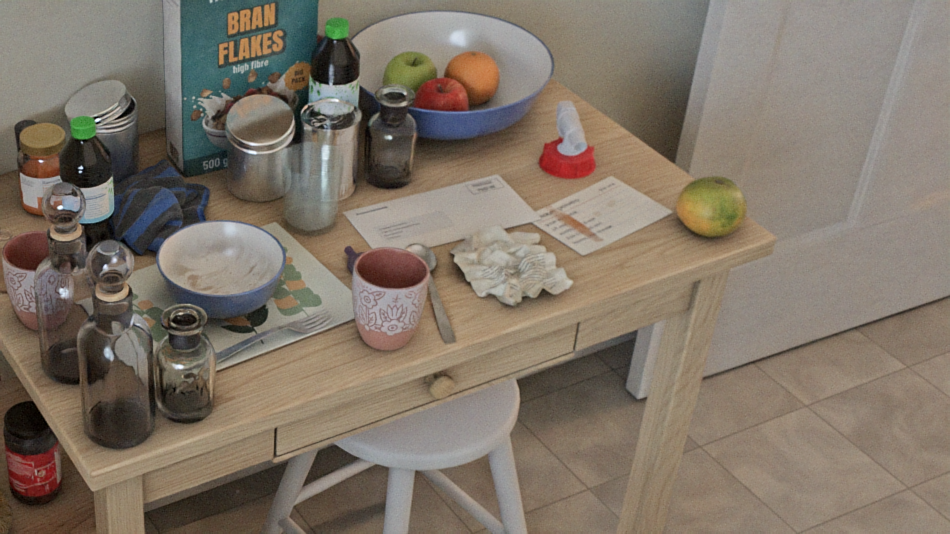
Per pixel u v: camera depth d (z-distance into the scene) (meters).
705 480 2.629
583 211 1.989
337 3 2.216
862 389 2.771
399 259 1.800
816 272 2.746
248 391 1.771
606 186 2.025
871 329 2.892
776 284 2.725
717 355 2.785
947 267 2.880
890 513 2.544
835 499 2.575
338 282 1.905
